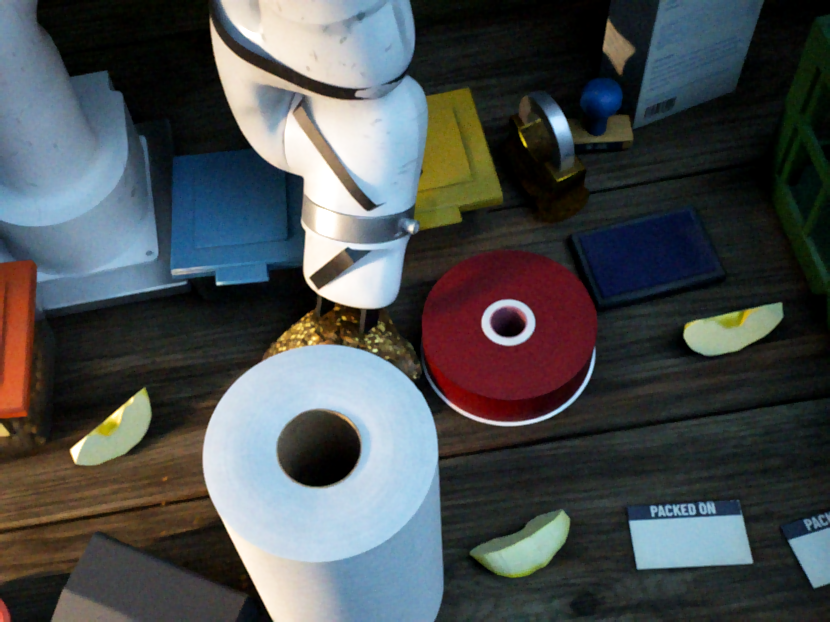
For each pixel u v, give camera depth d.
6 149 0.842
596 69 1.017
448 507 0.843
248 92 0.741
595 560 0.814
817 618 0.782
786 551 0.804
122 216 0.923
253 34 0.692
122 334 0.940
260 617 0.819
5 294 0.860
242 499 0.613
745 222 0.929
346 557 0.592
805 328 0.881
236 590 0.778
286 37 0.673
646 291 0.898
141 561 0.792
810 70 0.823
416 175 0.789
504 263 0.888
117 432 0.875
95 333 0.943
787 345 0.876
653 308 0.902
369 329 0.855
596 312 0.905
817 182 0.933
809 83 0.828
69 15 1.034
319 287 0.835
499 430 0.867
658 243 0.914
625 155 0.971
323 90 0.700
